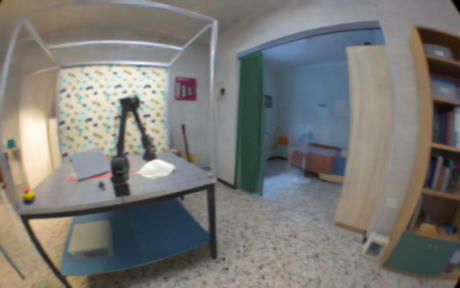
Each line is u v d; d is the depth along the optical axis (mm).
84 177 729
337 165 2437
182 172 1043
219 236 1403
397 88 666
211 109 897
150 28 1853
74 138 1044
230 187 2618
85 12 865
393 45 563
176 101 2515
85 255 569
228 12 1659
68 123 977
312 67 3359
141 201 691
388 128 877
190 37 2378
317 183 2622
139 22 1603
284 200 2110
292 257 1045
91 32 1292
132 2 453
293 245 1196
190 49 2483
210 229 1030
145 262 751
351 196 1222
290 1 1236
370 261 680
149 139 1138
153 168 982
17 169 716
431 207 361
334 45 2083
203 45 2630
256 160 2228
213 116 891
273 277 863
